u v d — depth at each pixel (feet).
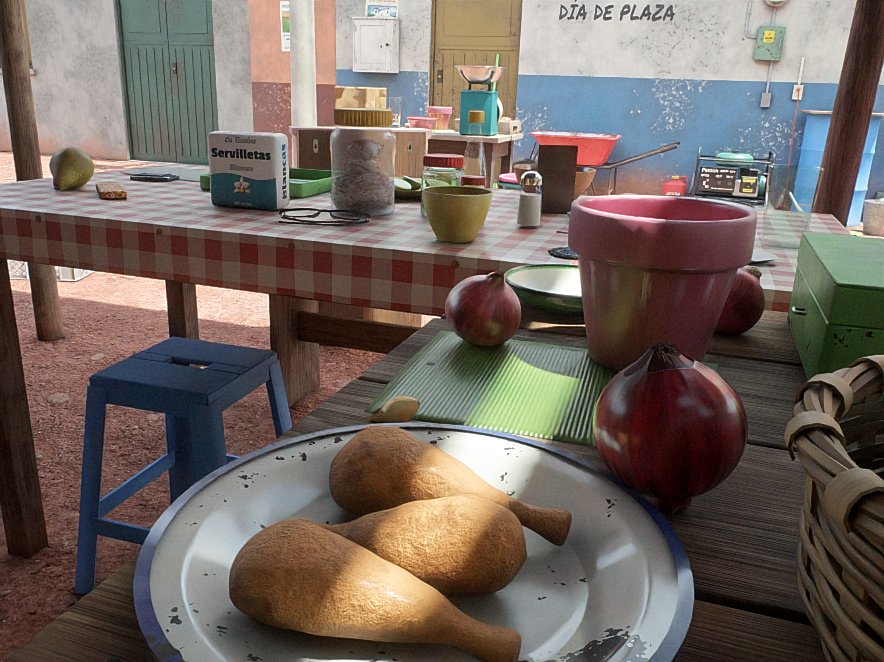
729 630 1.014
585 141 20.909
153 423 7.099
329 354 9.091
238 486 1.206
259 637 0.945
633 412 1.191
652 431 1.167
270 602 0.898
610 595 1.019
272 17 25.263
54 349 8.920
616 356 1.921
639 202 2.130
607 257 1.795
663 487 1.195
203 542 1.072
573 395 1.781
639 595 0.984
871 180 20.847
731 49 21.082
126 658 0.928
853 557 0.763
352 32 24.509
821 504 0.860
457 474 1.161
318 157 8.649
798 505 1.334
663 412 1.167
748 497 1.355
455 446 1.375
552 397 1.765
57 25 28.700
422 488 1.141
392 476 1.154
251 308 10.814
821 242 2.184
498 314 2.016
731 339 2.241
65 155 4.616
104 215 3.849
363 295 3.430
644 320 1.833
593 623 0.975
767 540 1.225
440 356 2.008
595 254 1.821
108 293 11.302
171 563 1.006
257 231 3.578
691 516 1.287
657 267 1.739
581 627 0.980
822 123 19.386
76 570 4.698
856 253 2.043
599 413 1.259
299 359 7.596
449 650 0.944
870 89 5.692
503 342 2.081
